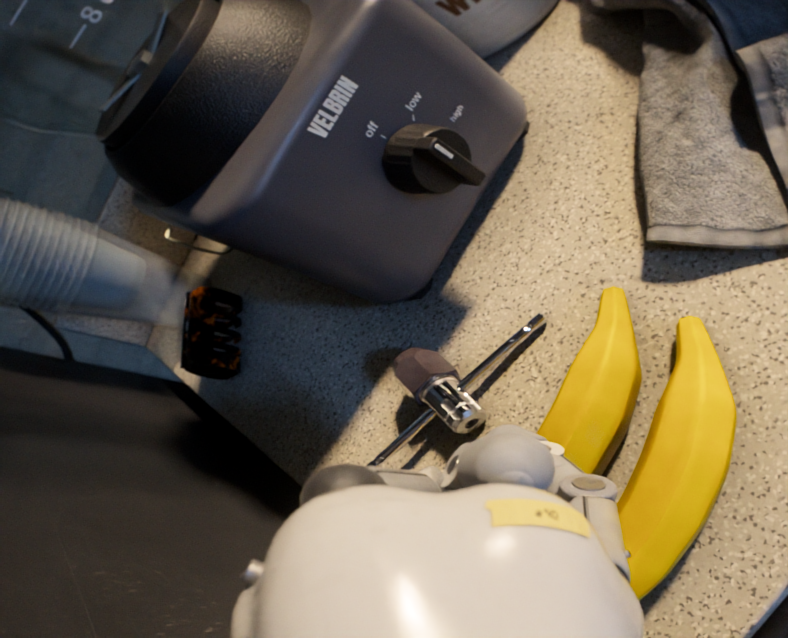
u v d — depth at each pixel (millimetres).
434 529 104
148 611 239
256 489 426
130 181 257
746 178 213
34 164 424
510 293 297
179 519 331
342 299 383
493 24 293
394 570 96
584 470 235
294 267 279
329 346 385
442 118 251
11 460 302
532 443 139
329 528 105
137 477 358
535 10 289
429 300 332
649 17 242
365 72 214
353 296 376
